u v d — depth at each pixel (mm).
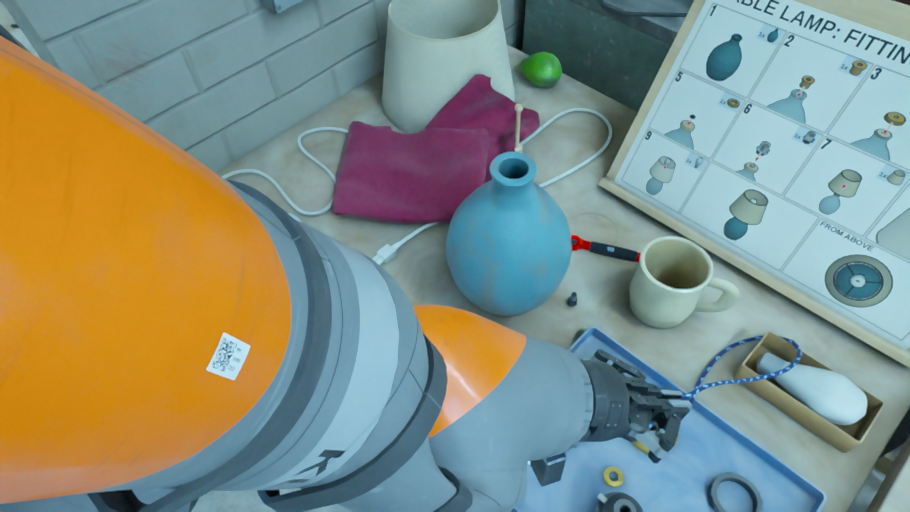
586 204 929
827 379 685
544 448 487
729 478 666
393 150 985
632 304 794
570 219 912
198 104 911
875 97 709
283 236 234
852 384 682
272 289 207
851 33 709
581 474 683
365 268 312
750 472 680
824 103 740
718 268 850
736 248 842
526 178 651
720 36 794
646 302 760
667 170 877
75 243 127
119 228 137
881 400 694
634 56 1182
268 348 206
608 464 689
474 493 401
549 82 1065
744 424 716
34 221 120
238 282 183
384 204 911
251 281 191
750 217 822
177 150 178
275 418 227
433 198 909
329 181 975
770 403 730
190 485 226
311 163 1001
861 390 682
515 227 680
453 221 743
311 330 234
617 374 561
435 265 868
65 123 131
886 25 689
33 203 120
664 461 689
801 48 742
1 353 117
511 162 677
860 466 685
